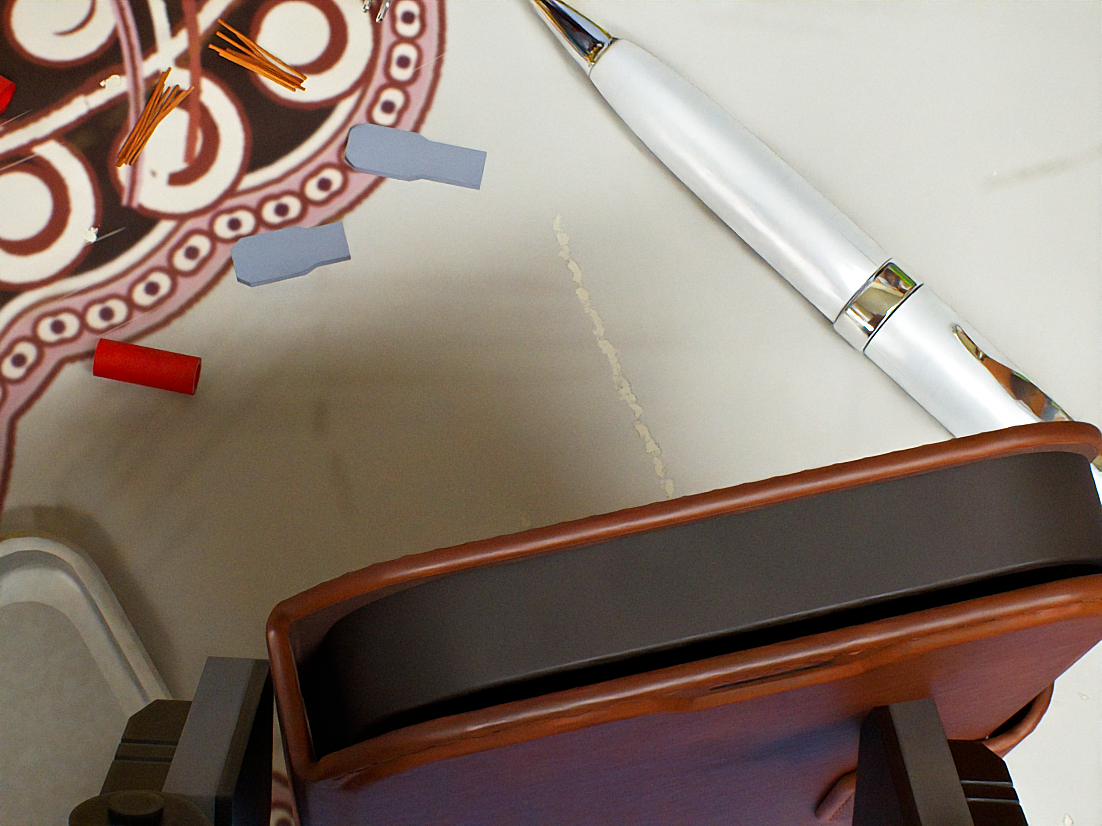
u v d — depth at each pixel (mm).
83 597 416
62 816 407
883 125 451
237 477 428
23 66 447
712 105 437
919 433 436
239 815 259
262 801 282
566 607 255
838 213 433
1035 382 440
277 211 442
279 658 259
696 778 298
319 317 437
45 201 440
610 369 437
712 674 252
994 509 261
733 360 438
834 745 299
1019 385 423
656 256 443
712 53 454
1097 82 456
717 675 252
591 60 441
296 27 451
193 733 265
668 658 310
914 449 260
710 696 257
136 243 439
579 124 449
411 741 248
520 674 253
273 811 413
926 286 431
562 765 269
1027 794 420
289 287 438
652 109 436
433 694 253
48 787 409
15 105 445
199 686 276
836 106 452
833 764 314
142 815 241
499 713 249
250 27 451
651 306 440
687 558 257
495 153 446
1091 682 426
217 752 261
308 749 257
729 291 441
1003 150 451
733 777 304
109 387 431
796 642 253
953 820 255
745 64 453
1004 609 255
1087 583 257
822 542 258
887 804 266
